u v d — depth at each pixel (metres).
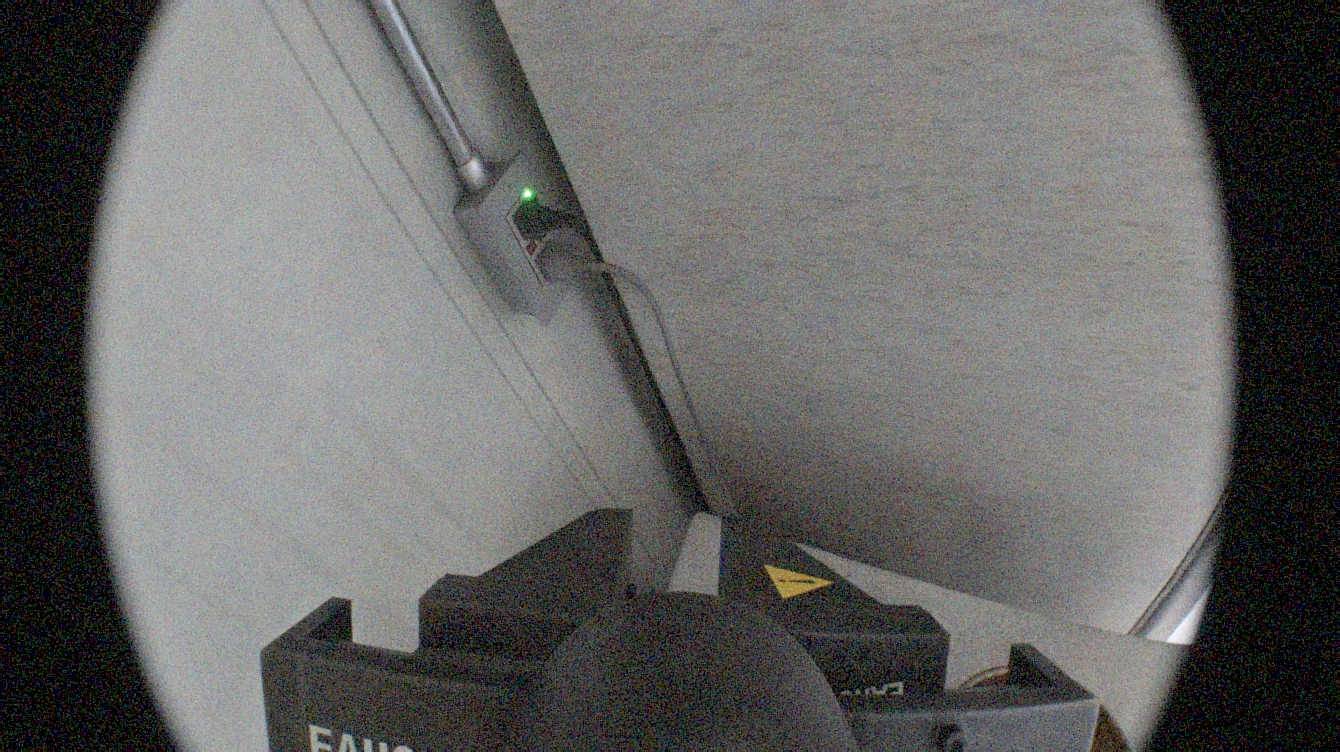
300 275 0.328
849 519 0.618
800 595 0.118
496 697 0.078
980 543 0.527
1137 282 0.275
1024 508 0.457
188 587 0.276
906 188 0.314
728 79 0.321
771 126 0.329
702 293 0.467
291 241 0.320
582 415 0.606
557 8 0.339
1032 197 0.278
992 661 0.387
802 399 0.503
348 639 0.097
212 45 0.262
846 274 0.380
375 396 0.384
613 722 0.051
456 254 0.437
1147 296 0.276
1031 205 0.281
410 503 0.419
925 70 0.264
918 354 0.398
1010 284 0.321
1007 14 0.227
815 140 0.321
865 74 0.280
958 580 0.598
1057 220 0.279
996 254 0.312
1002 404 0.390
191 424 0.276
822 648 0.088
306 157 0.322
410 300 0.403
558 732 0.053
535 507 0.551
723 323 0.481
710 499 0.764
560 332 0.560
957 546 0.550
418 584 0.431
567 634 0.089
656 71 0.339
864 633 0.088
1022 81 0.243
